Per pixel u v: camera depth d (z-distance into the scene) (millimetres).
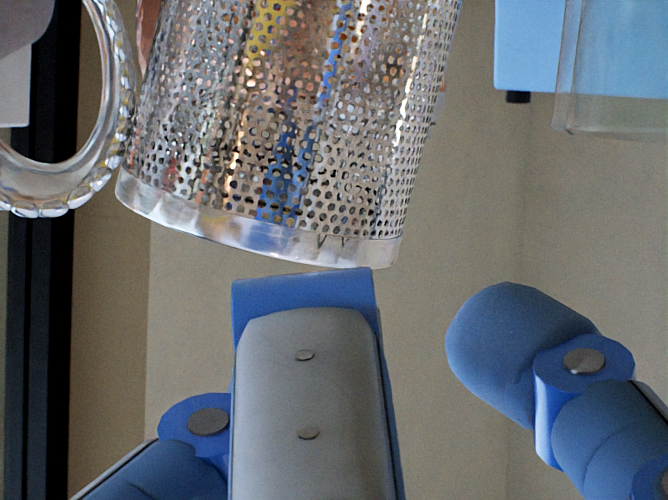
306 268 1989
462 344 244
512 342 237
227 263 1782
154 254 1625
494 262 2737
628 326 2816
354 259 351
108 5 373
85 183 379
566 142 2837
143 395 1636
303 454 151
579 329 237
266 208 340
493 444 2840
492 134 2659
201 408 229
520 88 1234
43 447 1645
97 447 1668
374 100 341
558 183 2851
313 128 338
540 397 229
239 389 167
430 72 353
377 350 174
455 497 2660
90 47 1627
